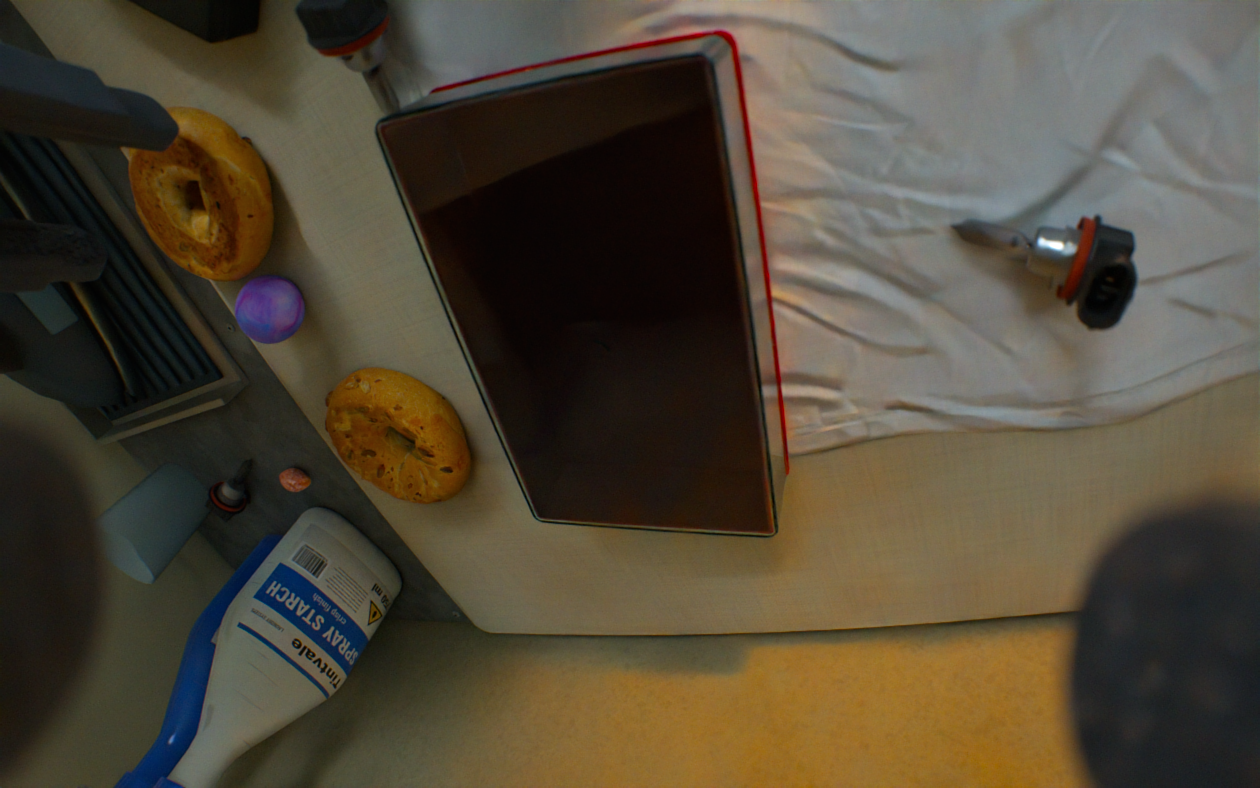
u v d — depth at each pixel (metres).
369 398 0.324
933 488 0.292
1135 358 0.226
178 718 0.413
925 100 0.198
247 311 0.298
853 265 0.239
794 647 0.400
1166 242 0.198
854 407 0.277
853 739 0.333
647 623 0.420
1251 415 0.225
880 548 0.323
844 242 0.235
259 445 0.454
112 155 0.326
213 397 0.399
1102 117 0.183
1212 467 0.243
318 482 0.458
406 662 0.529
